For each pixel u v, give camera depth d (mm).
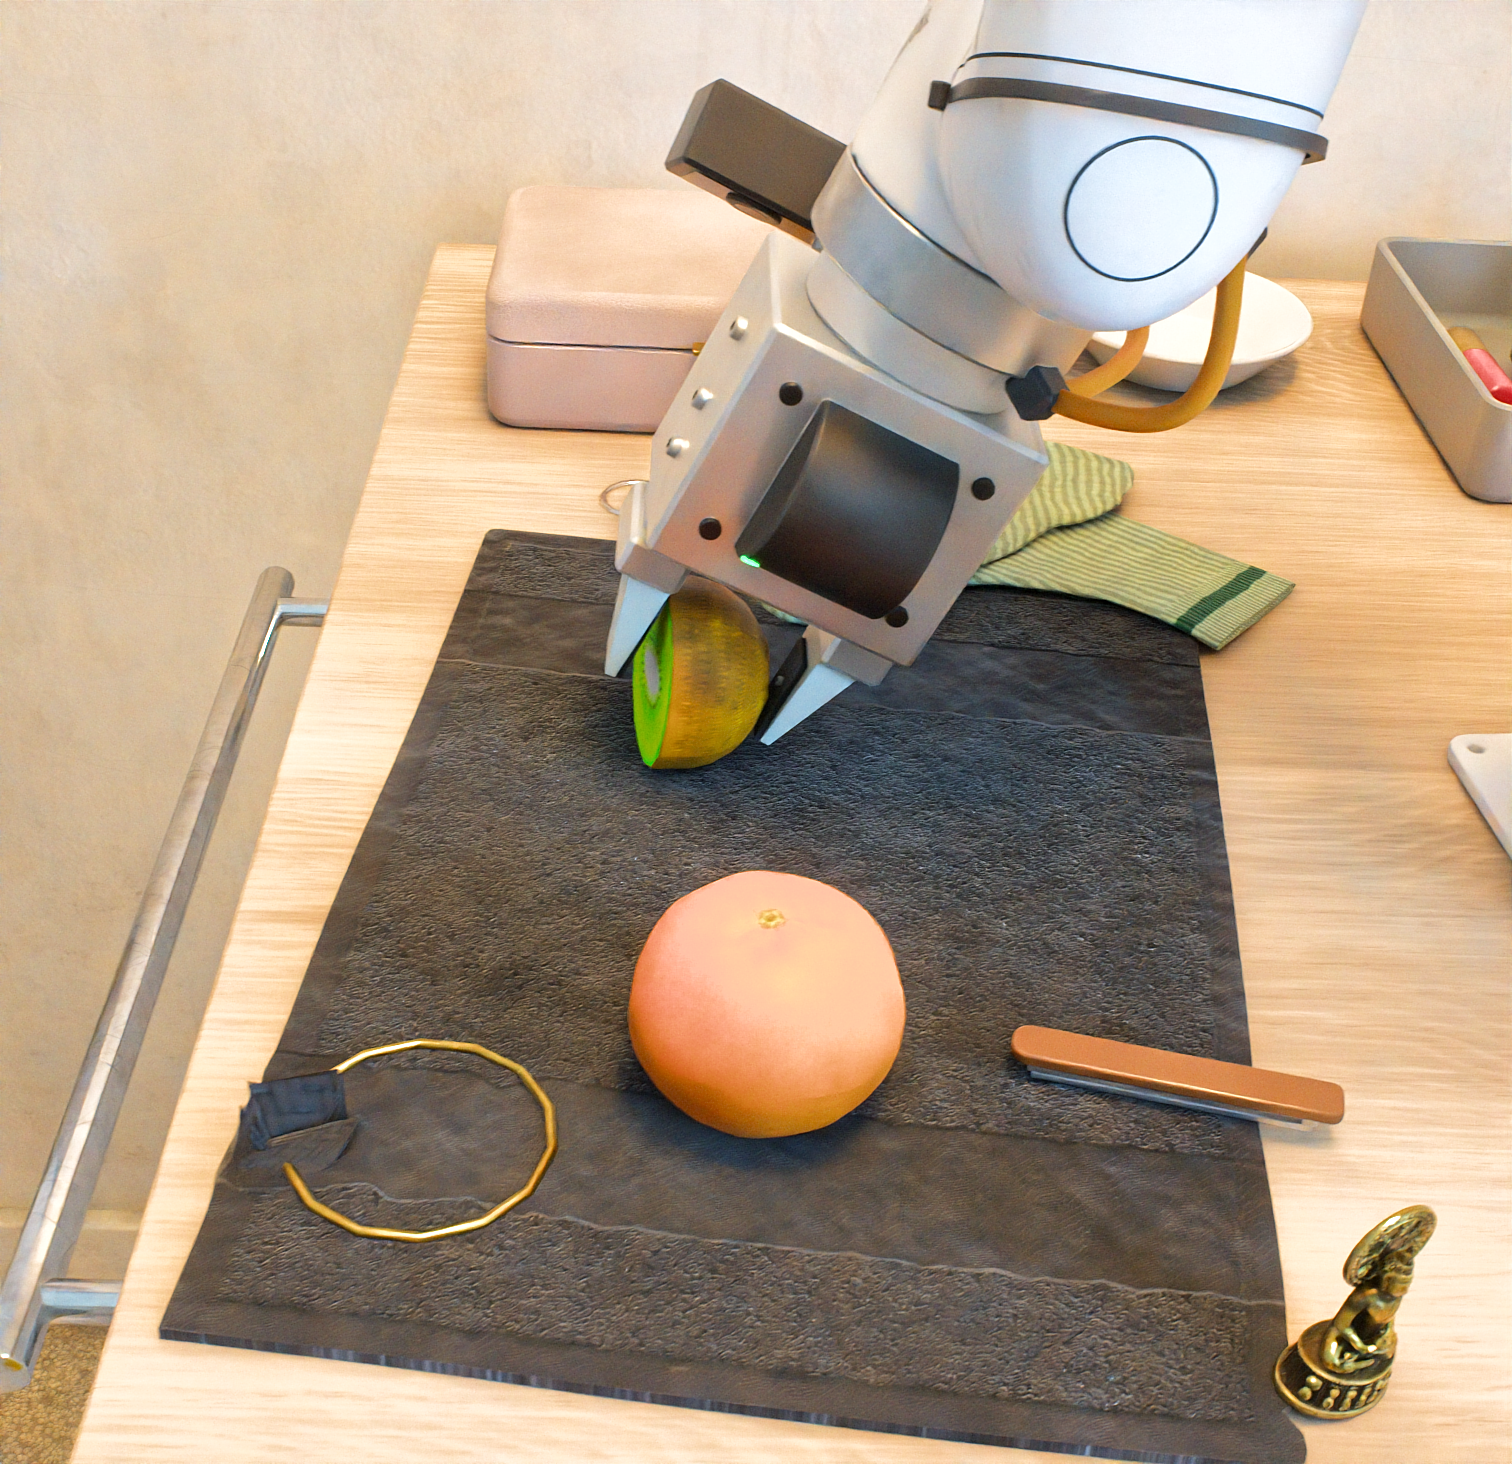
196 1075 501
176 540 1051
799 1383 430
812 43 914
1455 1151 499
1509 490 773
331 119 932
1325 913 573
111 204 953
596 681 645
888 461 513
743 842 581
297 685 1100
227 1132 486
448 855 570
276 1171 471
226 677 831
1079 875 575
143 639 1084
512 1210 466
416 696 640
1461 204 957
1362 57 919
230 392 1006
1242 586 710
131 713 1110
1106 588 697
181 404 1009
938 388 513
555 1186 472
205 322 985
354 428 1017
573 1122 489
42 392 1005
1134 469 789
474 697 634
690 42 913
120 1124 1279
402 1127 485
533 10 905
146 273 972
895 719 635
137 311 982
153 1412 422
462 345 854
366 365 998
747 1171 479
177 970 1210
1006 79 418
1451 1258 472
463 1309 442
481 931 544
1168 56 412
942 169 462
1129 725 638
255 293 977
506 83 923
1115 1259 462
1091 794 607
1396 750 640
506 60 917
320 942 538
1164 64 413
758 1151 484
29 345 991
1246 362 818
